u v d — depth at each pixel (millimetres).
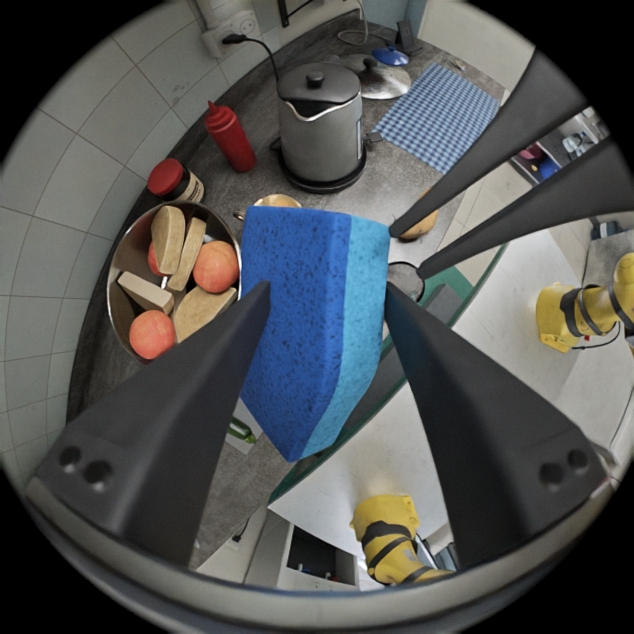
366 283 78
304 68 251
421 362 54
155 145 378
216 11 188
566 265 502
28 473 266
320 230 71
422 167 460
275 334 95
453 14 526
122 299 403
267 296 91
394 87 443
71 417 476
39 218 216
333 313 72
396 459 540
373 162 466
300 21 354
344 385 82
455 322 535
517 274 516
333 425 99
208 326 58
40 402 342
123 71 177
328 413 88
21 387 269
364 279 78
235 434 449
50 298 317
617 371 682
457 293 1188
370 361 86
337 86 248
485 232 52
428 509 536
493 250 1313
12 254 184
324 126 292
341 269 71
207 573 572
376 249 78
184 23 173
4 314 198
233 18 221
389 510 486
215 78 361
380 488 543
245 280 113
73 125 175
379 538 401
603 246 1007
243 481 491
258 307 79
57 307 346
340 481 548
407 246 465
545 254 508
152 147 374
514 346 519
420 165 460
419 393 53
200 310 414
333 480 549
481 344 525
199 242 359
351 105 267
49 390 374
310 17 356
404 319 67
